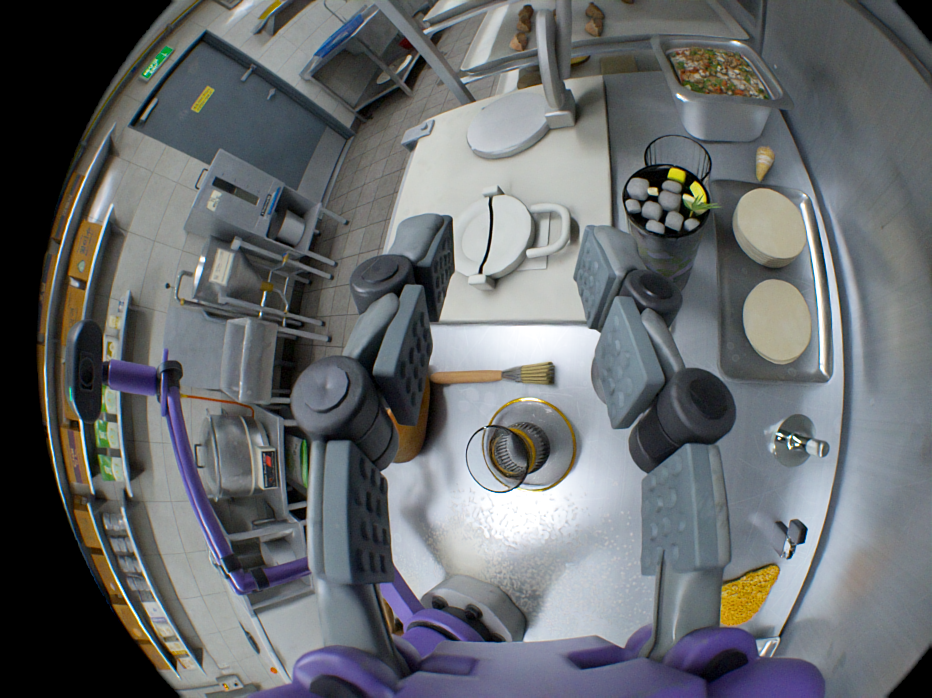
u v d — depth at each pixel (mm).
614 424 56
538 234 361
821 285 248
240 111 1106
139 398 696
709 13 323
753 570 234
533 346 367
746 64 226
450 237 73
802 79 191
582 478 324
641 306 57
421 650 205
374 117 2160
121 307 516
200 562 822
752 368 275
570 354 350
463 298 386
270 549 1185
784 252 250
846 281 232
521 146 382
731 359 285
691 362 303
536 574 322
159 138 517
